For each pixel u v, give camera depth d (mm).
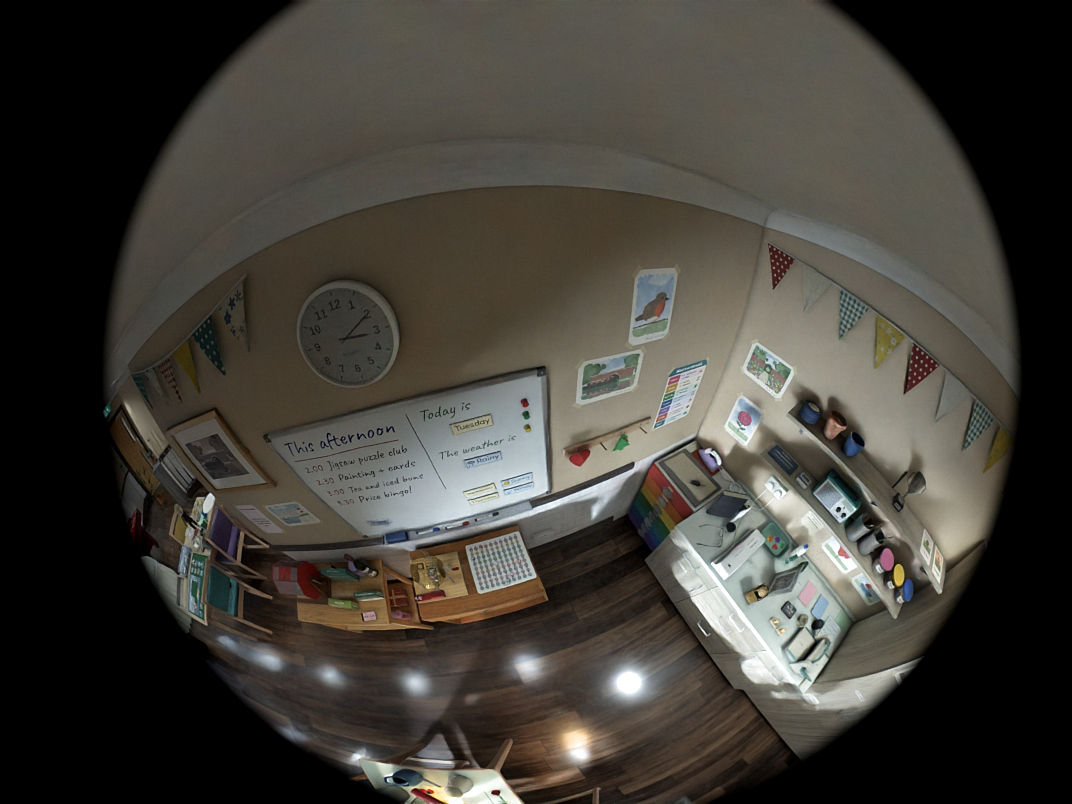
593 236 694
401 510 968
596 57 118
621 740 470
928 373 302
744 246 958
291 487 659
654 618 1358
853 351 676
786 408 1076
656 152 455
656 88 163
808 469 948
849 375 710
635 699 788
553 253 679
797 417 887
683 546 1237
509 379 830
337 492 766
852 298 617
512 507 1255
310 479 678
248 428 471
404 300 581
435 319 645
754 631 641
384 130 215
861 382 652
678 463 1599
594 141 425
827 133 101
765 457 1069
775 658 450
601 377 1018
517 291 701
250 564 902
